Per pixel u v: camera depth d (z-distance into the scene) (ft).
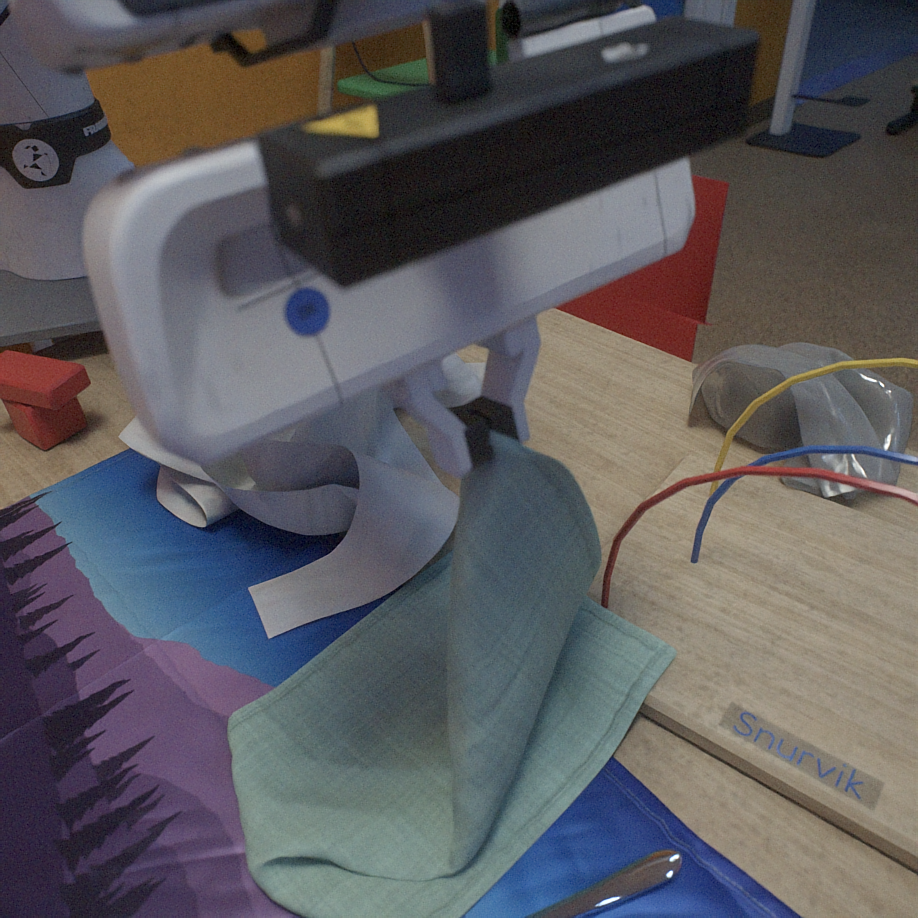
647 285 3.082
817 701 1.231
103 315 0.675
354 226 0.493
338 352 0.713
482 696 1.003
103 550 1.663
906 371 5.100
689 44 0.605
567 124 0.552
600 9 0.815
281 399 0.695
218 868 1.123
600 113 0.565
